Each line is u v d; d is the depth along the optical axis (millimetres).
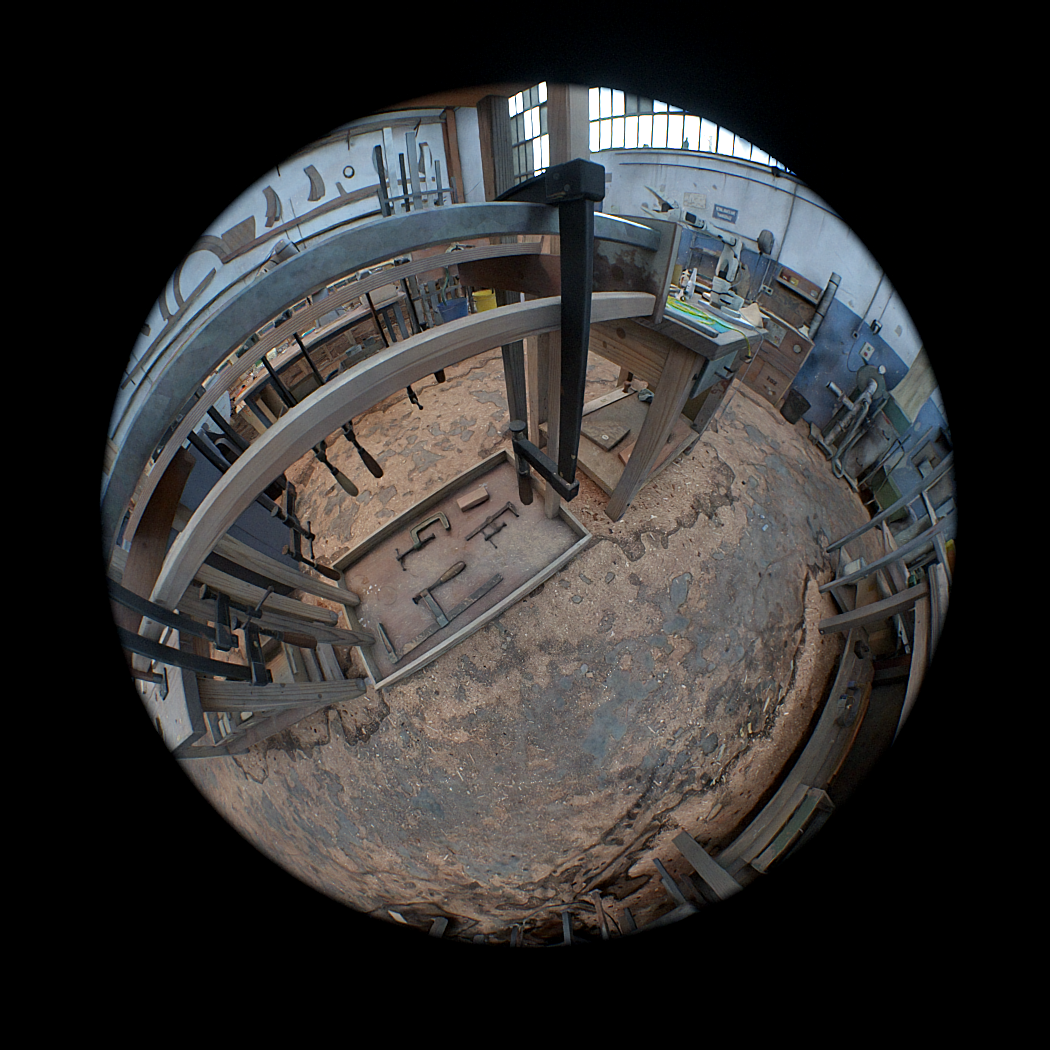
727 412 1517
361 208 1759
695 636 804
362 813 393
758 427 1450
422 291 1387
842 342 693
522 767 602
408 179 1627
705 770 490
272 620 313
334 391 107
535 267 242
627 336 494
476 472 980
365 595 767
